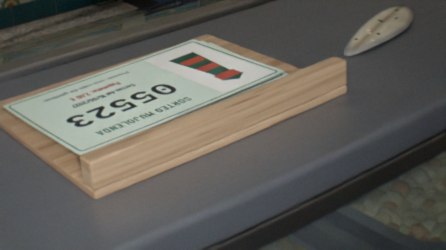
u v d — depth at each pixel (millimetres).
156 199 290
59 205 289
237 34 447
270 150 319
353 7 476
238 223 289
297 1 494
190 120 314
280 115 341
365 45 410
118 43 444
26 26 4632
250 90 337
